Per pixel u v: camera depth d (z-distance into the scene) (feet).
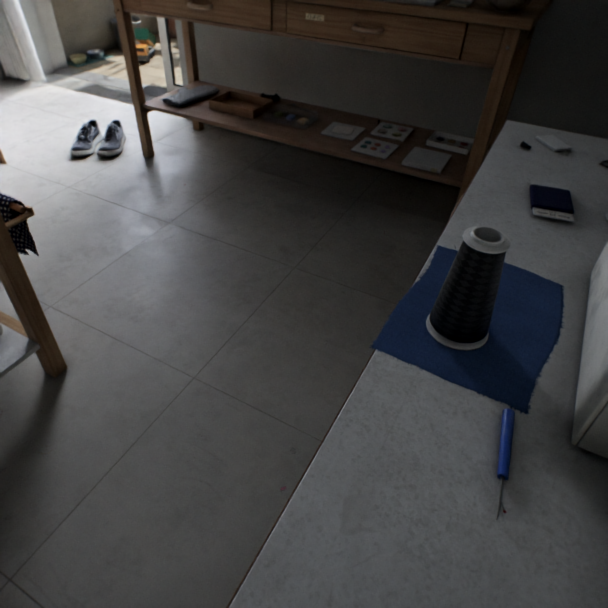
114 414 4.146
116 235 6.244
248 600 0.953
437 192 7.284
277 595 0.961
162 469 3.766
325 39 5.458
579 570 1.007
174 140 8.582
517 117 6.487
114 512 3.503
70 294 5.338
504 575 0.997
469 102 6.679
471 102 6.666
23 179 7.366
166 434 4.005
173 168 7.739
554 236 1.980
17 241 3.906
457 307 1.406
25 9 10.419
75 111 9.578
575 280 1.758
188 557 3.278
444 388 1.367
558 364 1.444
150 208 6.776
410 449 1.216
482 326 1.434
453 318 1.430
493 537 1.055
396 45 5.108
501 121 6.272
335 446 1.219
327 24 5.340
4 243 3.534
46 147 8.263
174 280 5.558
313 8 5.317
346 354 4.727
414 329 1.545
